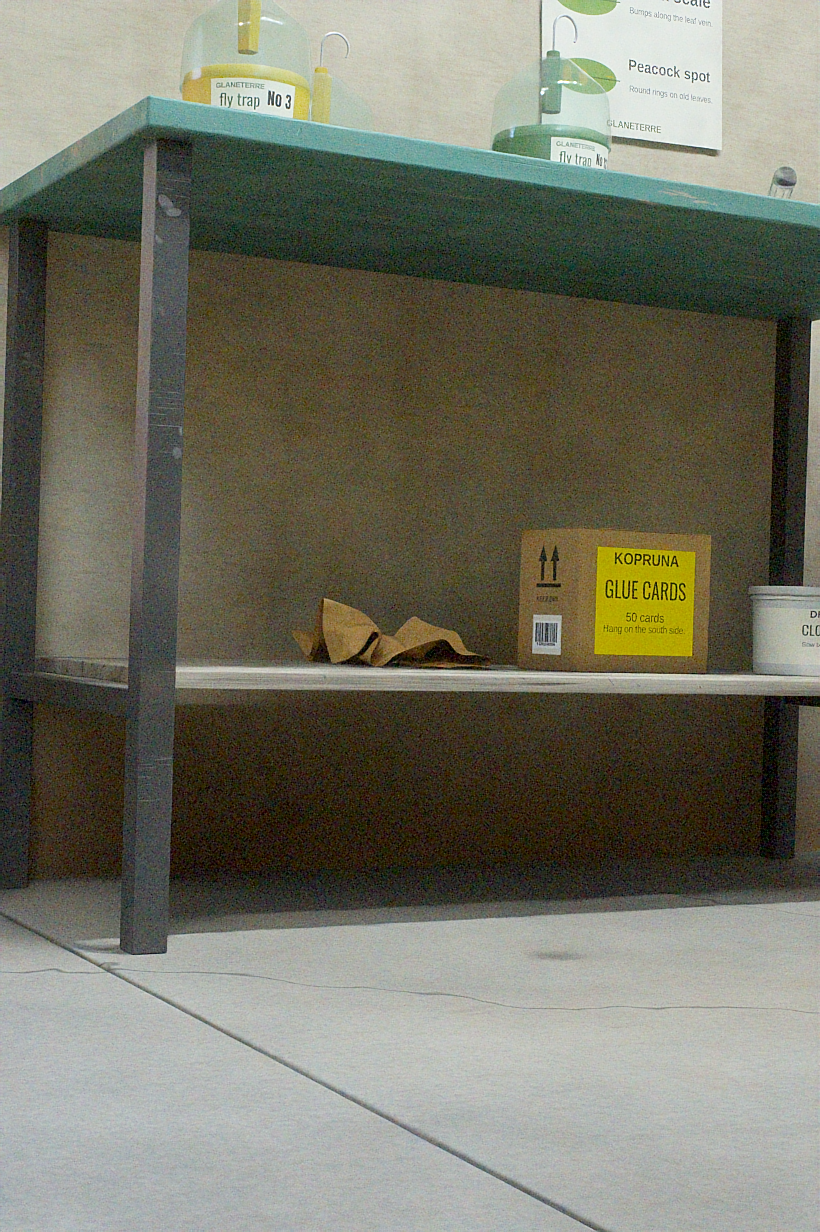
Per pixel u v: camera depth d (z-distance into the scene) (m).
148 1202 1.068
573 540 2.281
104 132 1.893
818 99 2.858
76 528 2.335
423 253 2.369
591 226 2.176
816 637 2.416
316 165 1.923
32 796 2.314
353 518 2.512
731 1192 1.122
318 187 2.022
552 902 2.262
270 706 2.460
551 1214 1.070
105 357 2.349
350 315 2.504
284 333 2.461
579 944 1.972
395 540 2.541
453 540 2.581
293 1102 1.297
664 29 2.716
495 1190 1.111
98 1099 1.289
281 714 2.467
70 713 2.335
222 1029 1.529
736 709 2.805
